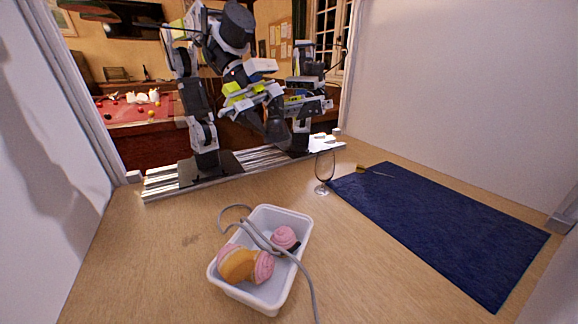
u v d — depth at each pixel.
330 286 0.379
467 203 0.590
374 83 0.928
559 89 0.484
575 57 0.455
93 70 3.392
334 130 1.144
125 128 1.254
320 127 2.846
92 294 0.370
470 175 0.683
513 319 0.328
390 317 0.332
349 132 1.147
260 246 0.403
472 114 0.640
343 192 0.646
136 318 0.334
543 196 0.547
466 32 0.607
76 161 0.504
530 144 0.546
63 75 0.522
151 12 3.376
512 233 0.486
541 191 0.548
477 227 0.505
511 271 0.399
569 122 0.482
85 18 1.929
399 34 0.780
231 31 0.348
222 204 0.603
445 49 0.663
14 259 0.290
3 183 0.304
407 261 0.425
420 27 0.711
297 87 0.508
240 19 0.342
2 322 0.255
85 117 0.577
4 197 0.300
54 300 0.337
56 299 0.342
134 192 0.664
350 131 1.138
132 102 2.158
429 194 0.632
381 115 0.936
